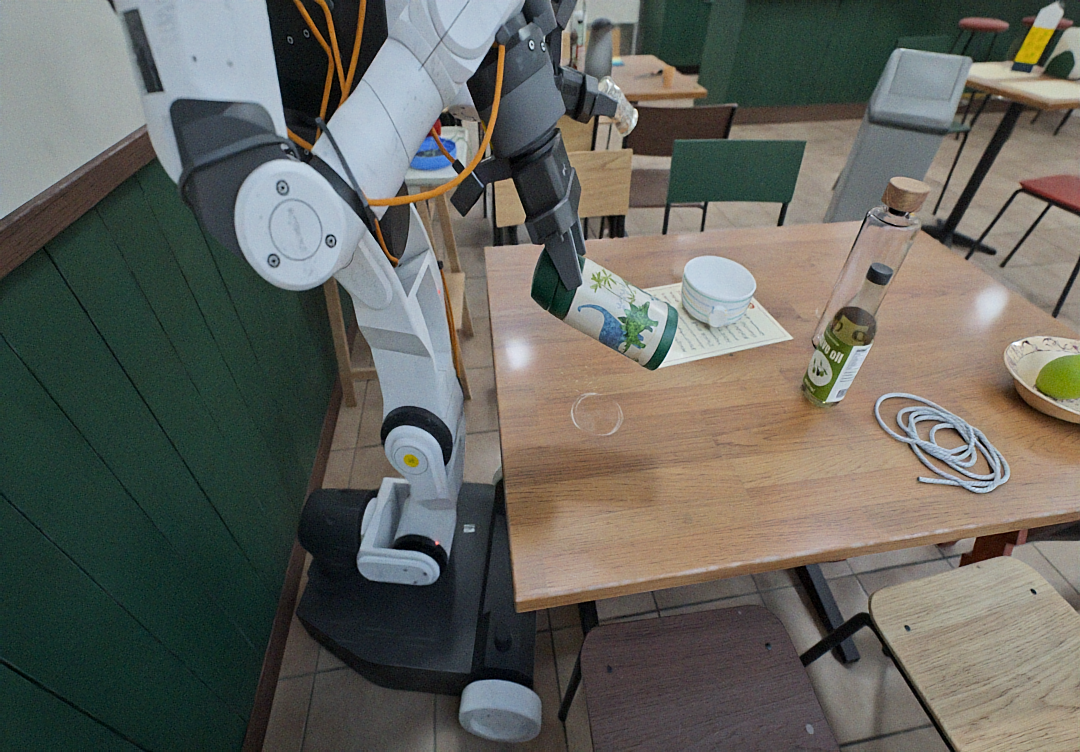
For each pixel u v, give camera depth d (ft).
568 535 1.846
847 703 3.685
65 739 1.932
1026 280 8.143
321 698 3.682
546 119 1.396
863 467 2.090
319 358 5.284
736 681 2.394
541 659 3.888
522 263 3.321
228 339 3.404
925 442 2.128
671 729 2.249
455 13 1.158
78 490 2.075
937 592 2.723
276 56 1.478
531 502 1.950
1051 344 2.519
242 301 3.641
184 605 2.719
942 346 2.699
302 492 4.542
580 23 6.930
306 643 3.961
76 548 2.044
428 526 3.271
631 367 2.550
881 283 1.956
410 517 3.225
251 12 0.959
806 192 10.766
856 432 2.234
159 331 2.672
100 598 2.147
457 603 3.623
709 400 2.377
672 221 9.659
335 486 5.063
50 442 1.958
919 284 3.167
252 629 3.448
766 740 2.221
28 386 1.881
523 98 1.353
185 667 2.690
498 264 3.309
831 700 3.699
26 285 1.904
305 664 3.849
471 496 4.300
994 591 2.729
